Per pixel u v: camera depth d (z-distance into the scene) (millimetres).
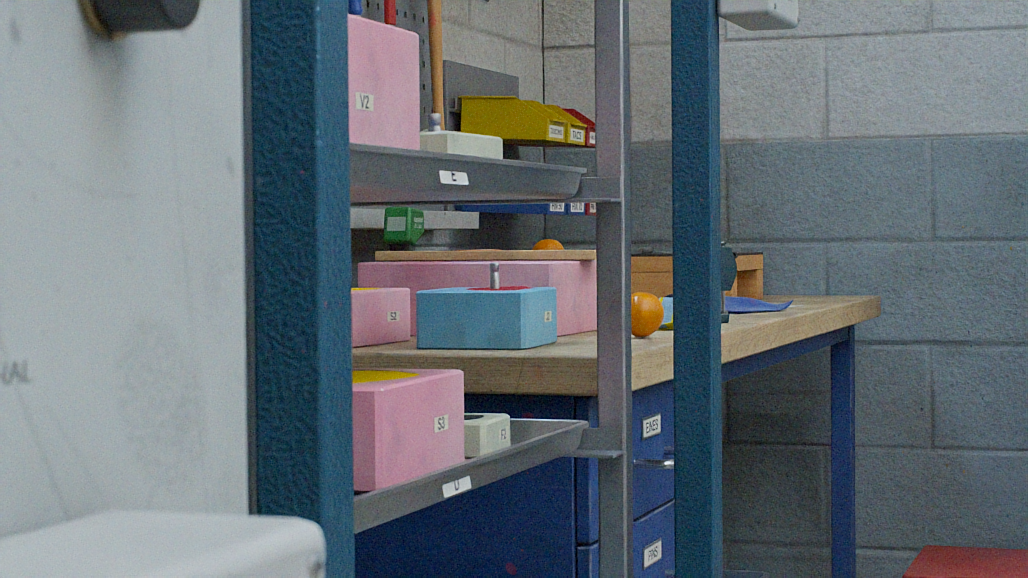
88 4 444
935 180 3533
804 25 3606
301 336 833
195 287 498
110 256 458
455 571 1867
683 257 1559
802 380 3628
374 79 1240
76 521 429
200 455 501
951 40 3515
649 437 2024
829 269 3605
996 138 3495
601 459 1527
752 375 3660
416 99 1314
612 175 1517
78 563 373
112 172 459
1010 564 3229
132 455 468
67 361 440
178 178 490
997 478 3510
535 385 1812
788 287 3632
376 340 1989
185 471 493
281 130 833
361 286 2193
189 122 495
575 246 3777
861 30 3570
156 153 479
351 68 1203
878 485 3585
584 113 3760
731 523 3683
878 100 3563
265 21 834
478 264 2137
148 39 475
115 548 391
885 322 3571
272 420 839
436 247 3238
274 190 835
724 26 3662
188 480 495
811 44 3603
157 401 479
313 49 827
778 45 3624
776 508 3652
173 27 446
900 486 3571
